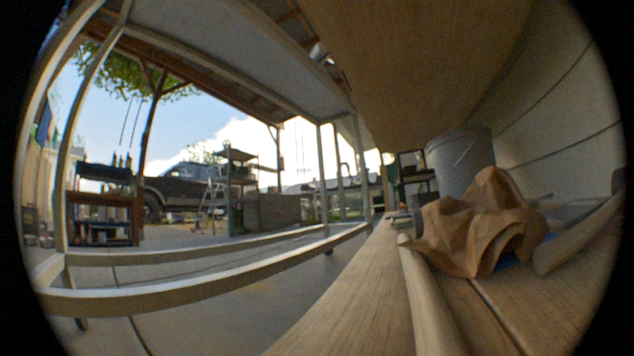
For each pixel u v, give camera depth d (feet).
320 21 0.975
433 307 0.215
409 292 0.332
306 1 0.798
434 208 0.655
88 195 2.019
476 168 1.465
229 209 6.876
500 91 1.442
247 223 9.166
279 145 13.652
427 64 1.368
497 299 0.218
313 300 1.680
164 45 1.174
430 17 0.831
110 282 1.047
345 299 0.439
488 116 1.936
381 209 16.659
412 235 1.170
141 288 0.442
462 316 0.229
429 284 0.299
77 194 1.698
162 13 0.834
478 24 0.725
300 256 1.361
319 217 17.529
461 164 1.578
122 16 0.503
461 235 0.524
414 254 0.520
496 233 0.289
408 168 5.233
